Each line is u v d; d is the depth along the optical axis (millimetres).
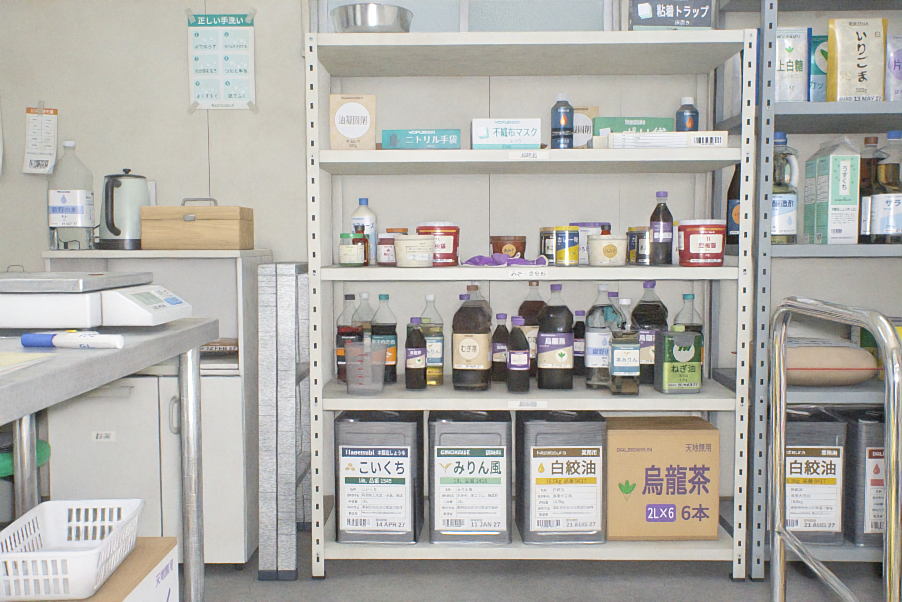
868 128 2615
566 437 2410
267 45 2772
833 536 2422
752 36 2291
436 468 2420
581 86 2765
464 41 2308
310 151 2331
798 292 2800
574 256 2430
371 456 2421
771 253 2335
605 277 2346
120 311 1346
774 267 2795
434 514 2430
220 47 2761
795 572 2463
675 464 2441
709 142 2328
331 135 2453
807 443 2410
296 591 2334
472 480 2420
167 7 2768
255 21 2767
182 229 2425
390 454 2417
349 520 2438
